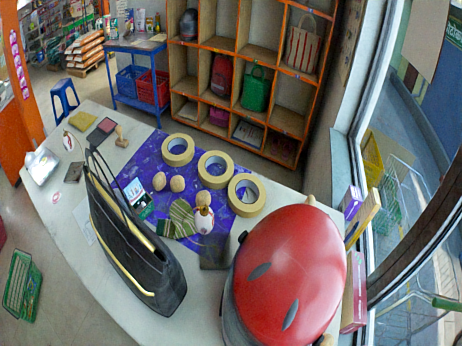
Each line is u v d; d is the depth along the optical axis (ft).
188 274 1.595
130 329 1.243
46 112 8.132
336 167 3.130
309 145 6.804
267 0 5.109
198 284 1.553
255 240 1.086
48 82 10.750
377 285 1.475
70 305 3.333
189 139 2.484
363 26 2.544
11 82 3.373
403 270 1.129
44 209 1.701
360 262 1.708
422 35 1.172
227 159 2.324
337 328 1.323
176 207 1.968
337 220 2.022
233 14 5.782
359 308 1.413
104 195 1.141
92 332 3.146
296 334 0.813
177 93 7.490
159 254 0.992
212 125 7.460
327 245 0.923
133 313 1.325
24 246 3.724
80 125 2.611
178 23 6.098
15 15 2.335
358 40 2.775
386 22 2.166
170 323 1.333
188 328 1.328
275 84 5.500
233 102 6.343
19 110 4.104
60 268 3.792
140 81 7.089
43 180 1.931
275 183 2.287
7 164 4.196
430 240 0.861
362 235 2.242
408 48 1.544
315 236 0.947
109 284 1.423
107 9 17.681
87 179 1.219
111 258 1.262
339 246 0.960
